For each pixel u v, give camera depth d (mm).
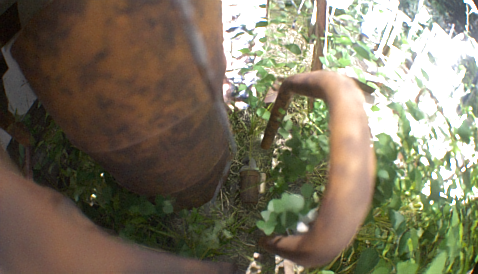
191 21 120
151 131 302
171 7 180
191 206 738
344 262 566
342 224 136
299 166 537
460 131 88
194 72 298
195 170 515
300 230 590
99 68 173
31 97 358
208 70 172
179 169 453
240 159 934
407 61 1607
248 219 742
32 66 100
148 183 448
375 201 350
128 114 256
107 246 61
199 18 235
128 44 175
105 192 360
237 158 938
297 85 371
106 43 154
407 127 253
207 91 362
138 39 180
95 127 242
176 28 210
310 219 609
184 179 509
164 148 360
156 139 328
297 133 418
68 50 123
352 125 161
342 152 158
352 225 132
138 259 79
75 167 819
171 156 393
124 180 436
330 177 165
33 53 87
